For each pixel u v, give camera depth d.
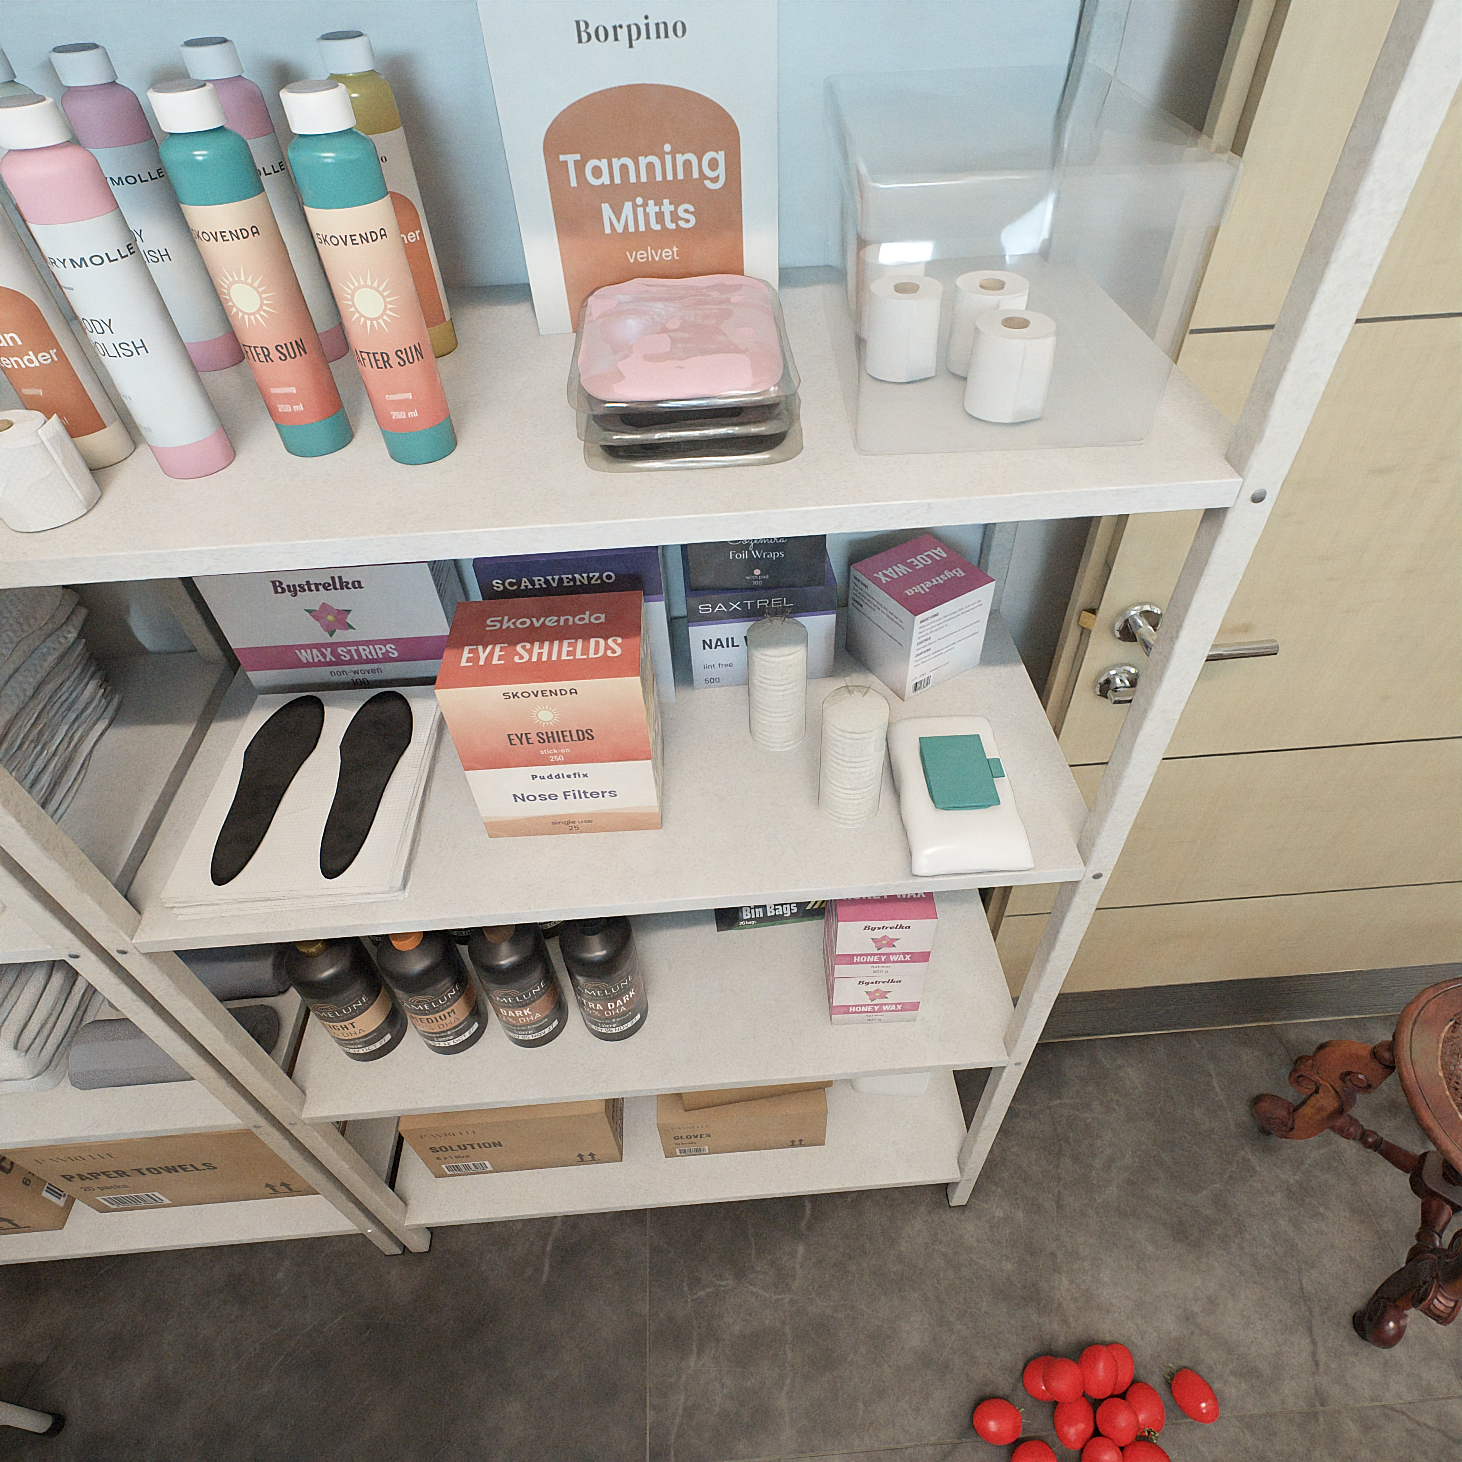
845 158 0.788
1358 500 0.883
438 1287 1.457
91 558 0.533
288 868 0.828
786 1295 1.433
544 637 0.781
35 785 0.898
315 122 0.463
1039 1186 1.534
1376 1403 1.314
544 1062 1.135
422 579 0.936
